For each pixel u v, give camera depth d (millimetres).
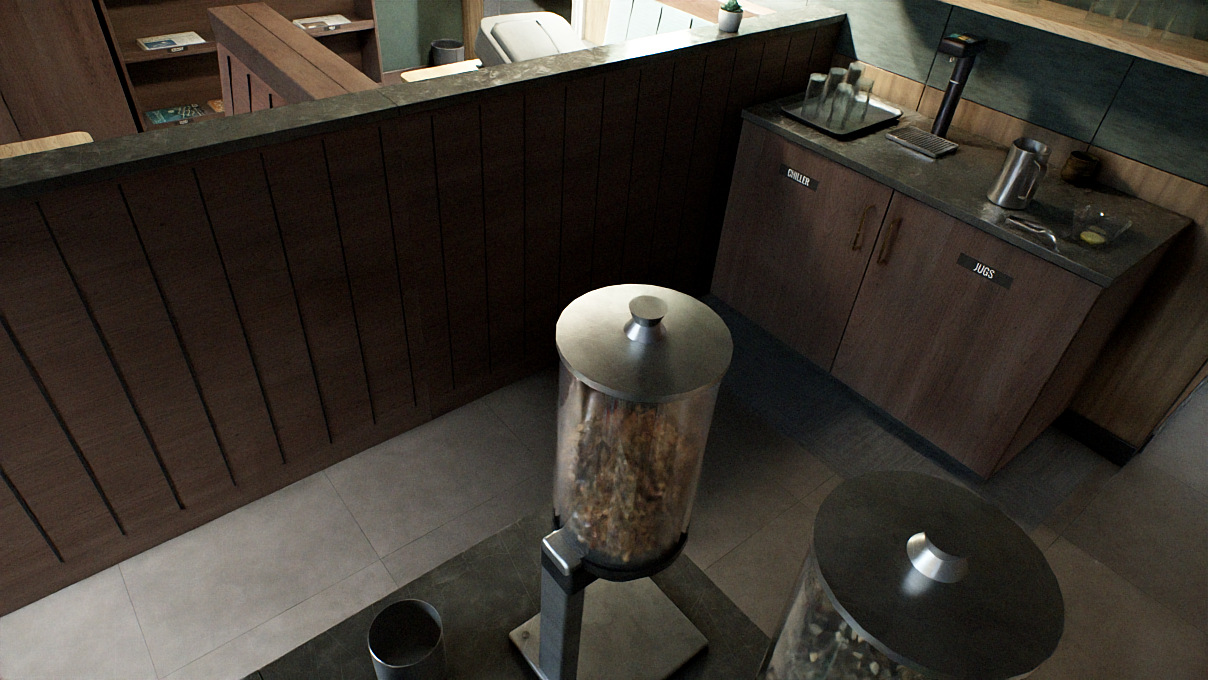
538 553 1137
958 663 444
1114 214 2209
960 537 478
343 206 1942
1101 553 2343
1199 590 2259
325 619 2004
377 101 1887
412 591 1074
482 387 2688
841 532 513
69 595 2012
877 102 2766
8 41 3250
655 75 2403
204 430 2039
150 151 1595
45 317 1627
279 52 2316
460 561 1118
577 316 687
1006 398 2279
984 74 2538
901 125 2653
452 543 2218
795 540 2306
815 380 2909
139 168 1573
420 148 1995
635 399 615
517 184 2279
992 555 503
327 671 976
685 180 2792
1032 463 2632
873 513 526
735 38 2527
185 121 4061
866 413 2780
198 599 2026
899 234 2365
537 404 2705
